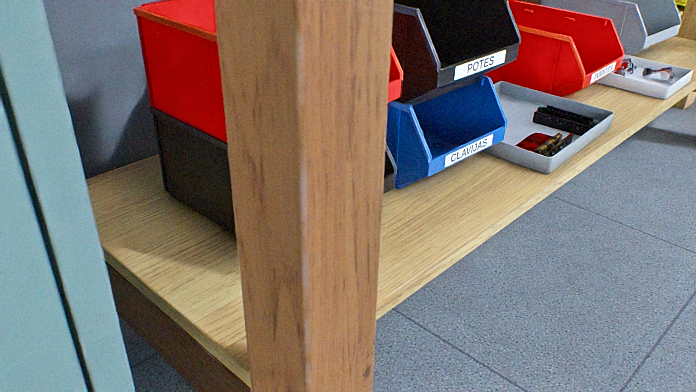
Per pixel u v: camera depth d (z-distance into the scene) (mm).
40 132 229
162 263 539
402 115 608
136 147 791
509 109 845
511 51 626
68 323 282
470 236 584
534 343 716
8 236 235
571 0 1058
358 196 319
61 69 685
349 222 321
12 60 213
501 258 858
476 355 697
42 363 268
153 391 645
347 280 341
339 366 370
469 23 664
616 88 934
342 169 300
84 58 699
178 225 591
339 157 295
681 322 751
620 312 765
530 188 665
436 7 689
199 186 581
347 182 307
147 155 808
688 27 1273
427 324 740
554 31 958
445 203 635
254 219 326
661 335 731
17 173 229
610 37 903
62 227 250
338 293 339
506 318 752
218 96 502
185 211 613
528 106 856
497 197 647
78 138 730
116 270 562
